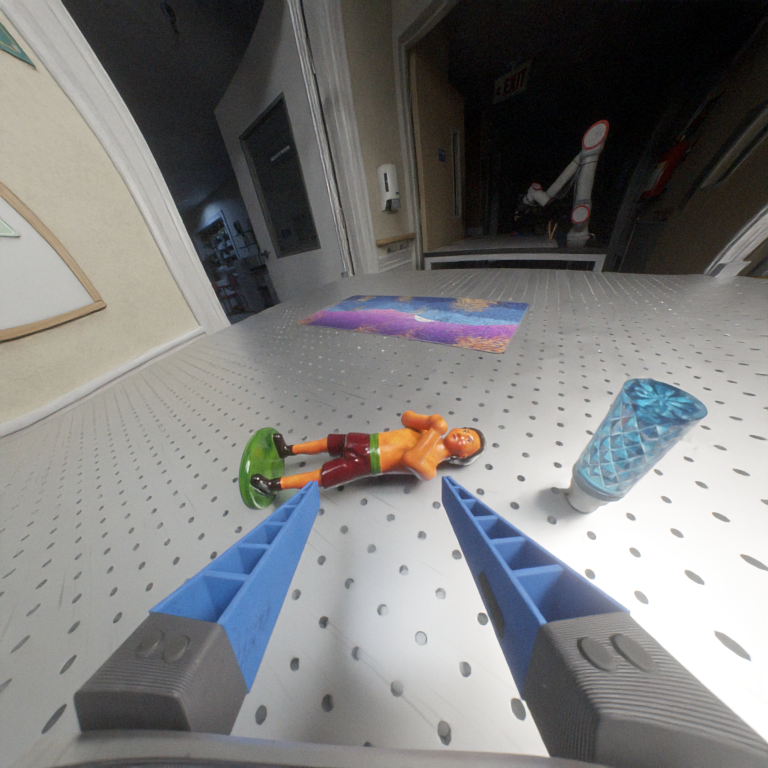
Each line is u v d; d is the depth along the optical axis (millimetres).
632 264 2242
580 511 136
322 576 138
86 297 498
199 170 2748
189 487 214
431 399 257
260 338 559
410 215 1663
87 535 182
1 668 118
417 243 1818
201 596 53
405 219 1661
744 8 1853
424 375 298
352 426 245
